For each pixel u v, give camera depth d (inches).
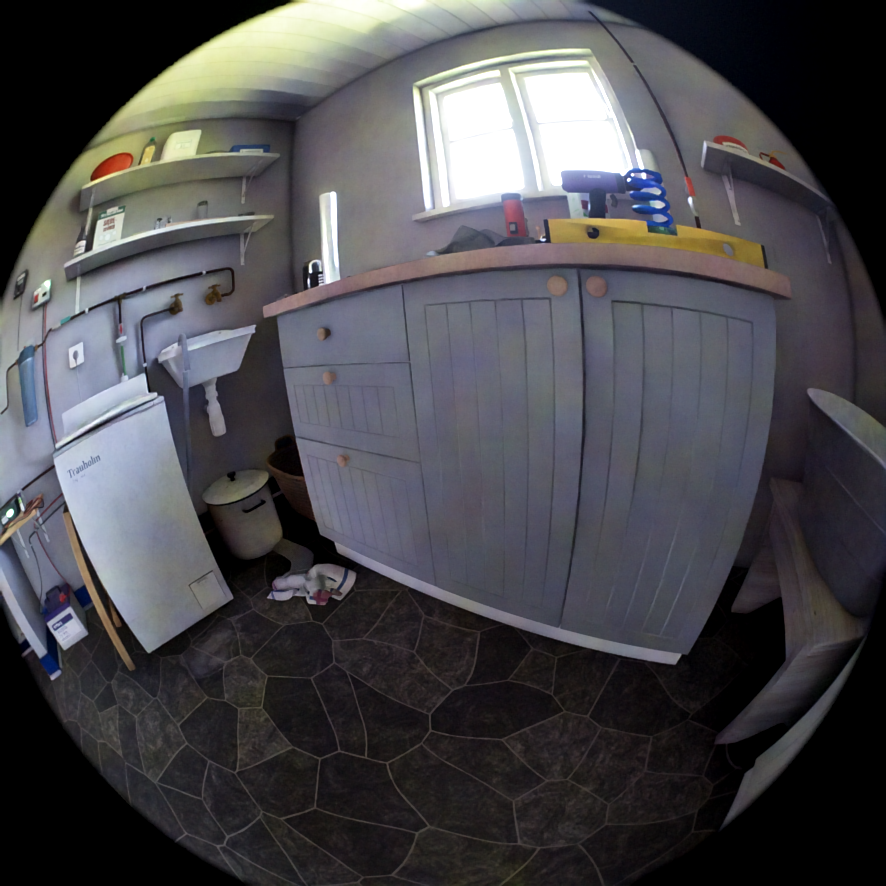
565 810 14.11
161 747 15.03
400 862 10.43
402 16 15.33
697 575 19.99
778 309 21.62
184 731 18.88
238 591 42.37
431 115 37.30
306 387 37.88
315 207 54.53
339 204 51.32
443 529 33.12
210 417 51.25
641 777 14.58
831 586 8.51
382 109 38.25
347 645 34.67
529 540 28.02
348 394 34.18
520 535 28.37
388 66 32.18
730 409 15.79
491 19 16.28
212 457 56.88
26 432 19.48
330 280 30.29
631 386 19.56
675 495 19.81
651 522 21.42
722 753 11.84
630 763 16.57
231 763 17.46
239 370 59.17
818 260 12.98
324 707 26.60
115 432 24.50
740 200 18.60
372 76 34.74
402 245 48.15
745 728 11.28
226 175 41.83
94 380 33.15
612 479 22.33
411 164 41.30
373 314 29.02
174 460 31.68
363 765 20.61
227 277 51.95
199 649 31.06
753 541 31.74
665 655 25.40
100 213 19.54
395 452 33.16
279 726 23.51
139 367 41.07
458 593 35.30
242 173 44.16
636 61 13.05
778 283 9.90
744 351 14.00
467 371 26.00
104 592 28.31
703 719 17.12
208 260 47.31
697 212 21.70
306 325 34.53
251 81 24.19
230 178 43.55
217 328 53.19
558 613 28.81
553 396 22.94
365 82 36.10
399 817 15.40
